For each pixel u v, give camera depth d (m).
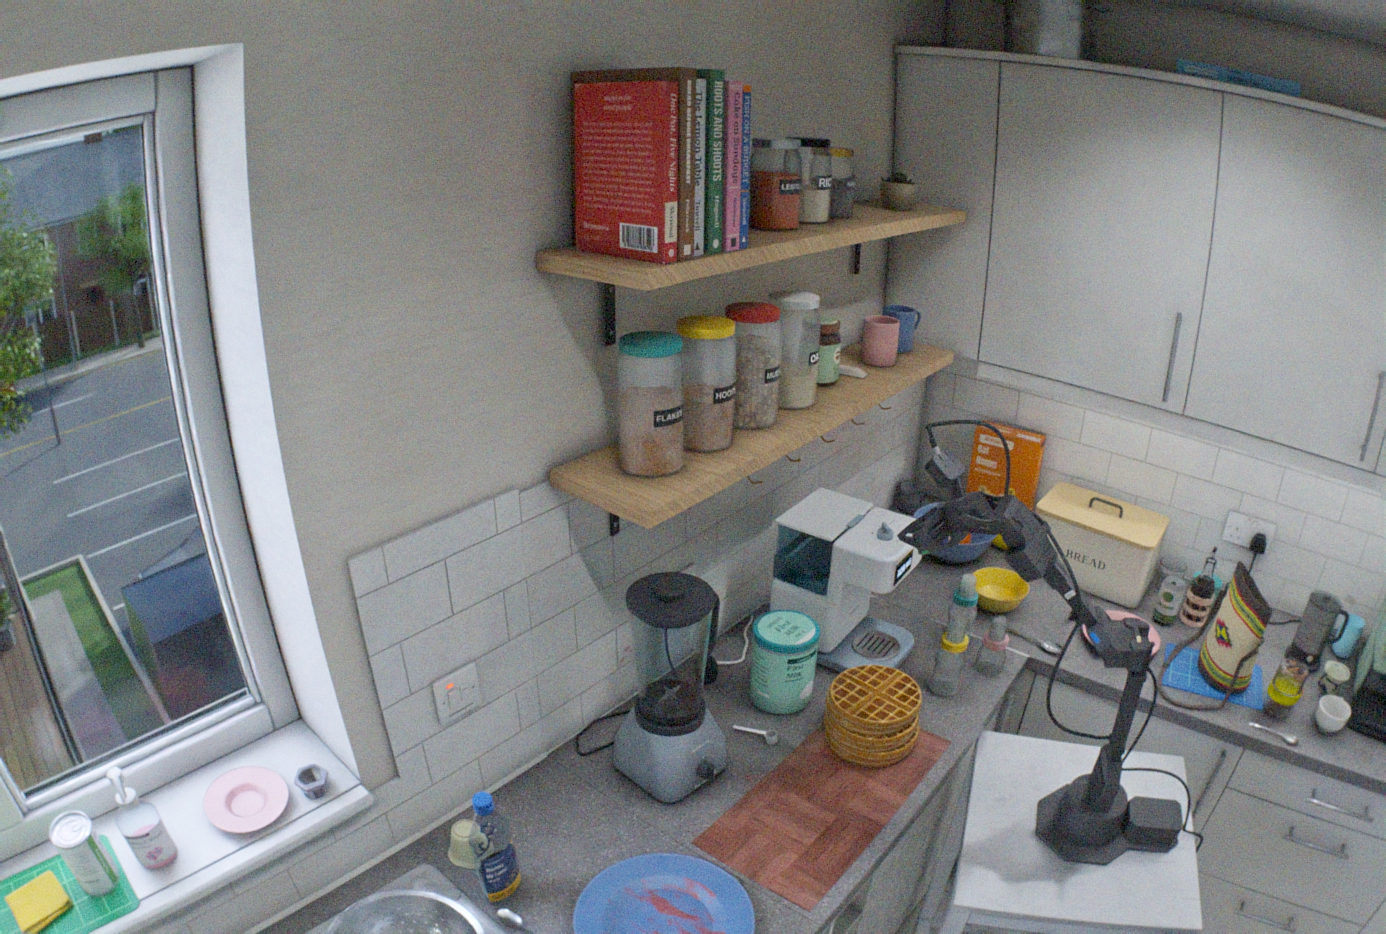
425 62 0.957
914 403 2.377
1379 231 1.217
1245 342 1.499
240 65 0.779
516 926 1.107
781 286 1.706
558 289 1.245
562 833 1.301
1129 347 1.690
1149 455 2.005
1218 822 1.524
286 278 0.900
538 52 1.087
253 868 0.983
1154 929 1.078
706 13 1.321
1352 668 1.546
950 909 1.205
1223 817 1.513
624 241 1.125
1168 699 1.548
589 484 1.268
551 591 1.389
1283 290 1.408
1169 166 1.505
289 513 0.989
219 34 0.738
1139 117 1.515
